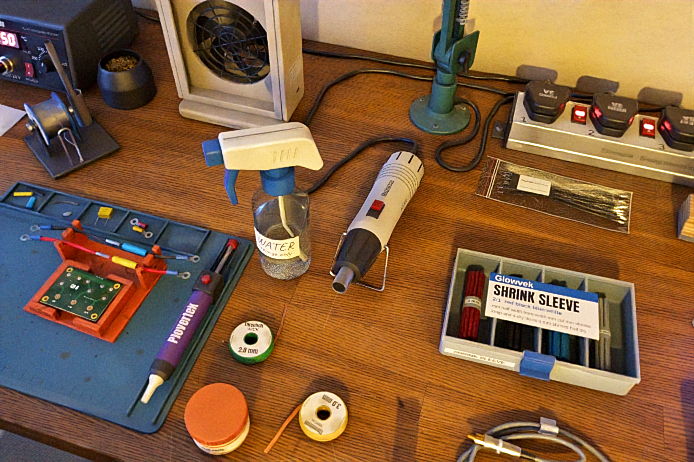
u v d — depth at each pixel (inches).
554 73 32.27
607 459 19.49
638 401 20.81
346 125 30.19
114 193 26.90
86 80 31.12
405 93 31.96
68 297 22.30
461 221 26.11
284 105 28.62
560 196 27.07
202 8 27.49
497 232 25.72
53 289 22.52
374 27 33.51
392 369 21.47
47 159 27.85
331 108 31.05
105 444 19.58
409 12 32.21
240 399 19.31
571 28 30.20
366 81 32.61
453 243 25.29
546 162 28.62
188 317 21.58
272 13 25.08
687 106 31.36
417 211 26.45
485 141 29.22
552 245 25.30
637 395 20.95
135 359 21.44
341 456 19.43
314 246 25.08
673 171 27.31
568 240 25.49
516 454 19.08
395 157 26.13
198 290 22.34
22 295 23.14
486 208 26.63
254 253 24.80
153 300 23.07
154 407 20.28
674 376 21.44
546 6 29.77
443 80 28.67
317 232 25.58
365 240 22.16
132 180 27.45
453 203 26.80
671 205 26.90
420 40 33.24
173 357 20.65
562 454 19.58
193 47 30.10
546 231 25.80
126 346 21.77
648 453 19.64
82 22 29.80
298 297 23.42
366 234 22.34
